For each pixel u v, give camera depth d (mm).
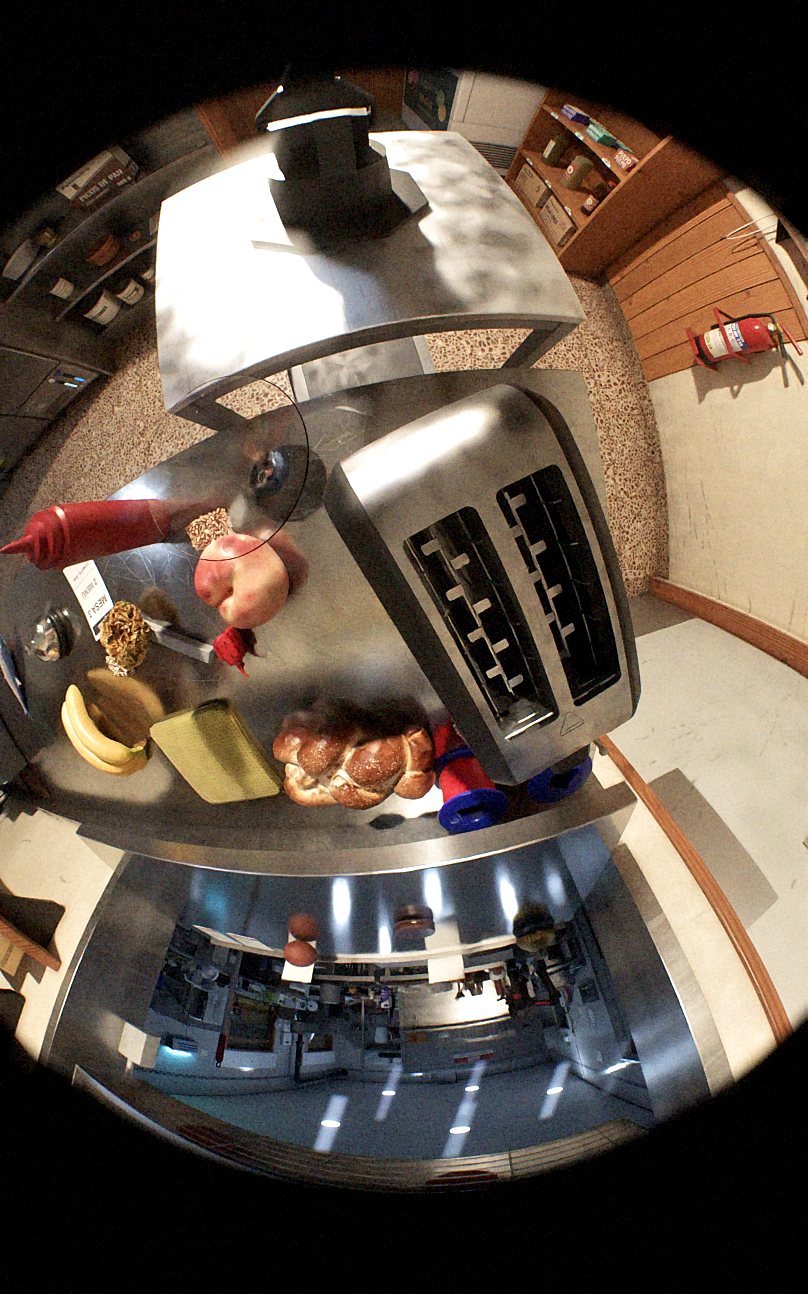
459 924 359
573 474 134
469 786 363
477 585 279
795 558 454
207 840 456
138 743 411
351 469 143
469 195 120
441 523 280
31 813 458
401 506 140
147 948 296
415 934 325
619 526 1175
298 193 86
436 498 139
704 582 947
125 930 279
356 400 264
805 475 319
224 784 417
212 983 2004
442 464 134
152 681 367
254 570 255
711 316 339
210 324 187
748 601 713
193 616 337
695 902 184
